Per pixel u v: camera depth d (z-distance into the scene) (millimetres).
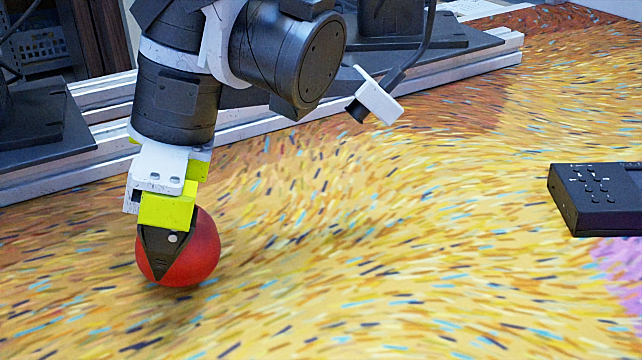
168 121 375
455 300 431
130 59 1936
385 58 713
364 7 735
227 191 567
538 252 472
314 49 328
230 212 537
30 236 519
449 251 478
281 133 663
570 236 487
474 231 499
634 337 394
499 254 472
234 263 477
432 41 730
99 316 432
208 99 380
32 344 411
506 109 691
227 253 488
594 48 845
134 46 1844
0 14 3012
